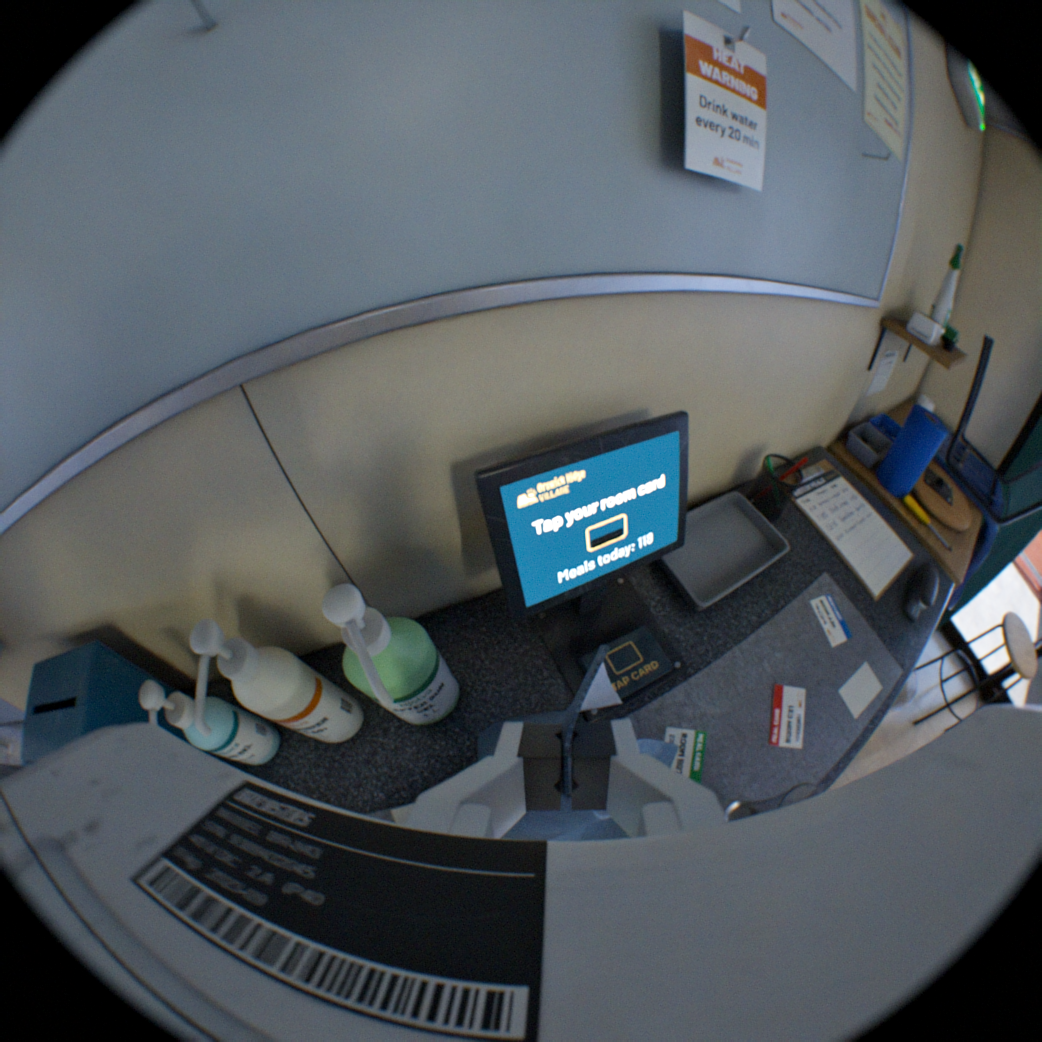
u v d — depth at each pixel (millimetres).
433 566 442
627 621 473
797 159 209
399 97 122
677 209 235
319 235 167
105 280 105
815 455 709
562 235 228
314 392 248
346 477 311
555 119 160
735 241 273
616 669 415
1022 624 471
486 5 83
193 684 404
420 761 363
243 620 367
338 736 355
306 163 131
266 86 82
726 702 384
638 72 137
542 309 279
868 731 306
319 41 73
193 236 126
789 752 320
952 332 458
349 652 280
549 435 377
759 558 529
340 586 240
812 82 131
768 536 547
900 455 585
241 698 253
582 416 377
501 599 516
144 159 72
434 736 385
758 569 485
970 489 582
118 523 215
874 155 187
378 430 295
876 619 420
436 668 329
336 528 343
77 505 179
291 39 64
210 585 312
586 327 306
